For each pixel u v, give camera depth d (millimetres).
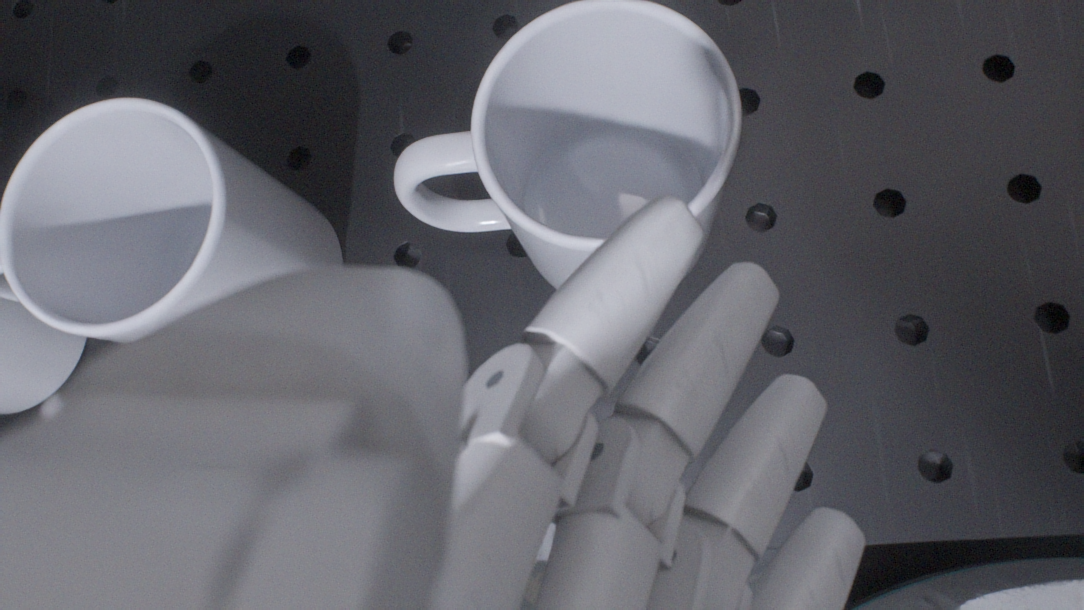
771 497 107
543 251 228
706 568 99
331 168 327
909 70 296
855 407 275
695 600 95
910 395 273
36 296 232
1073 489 259
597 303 90
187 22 354
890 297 281
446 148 227
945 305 277
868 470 270
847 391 276
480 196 314
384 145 325
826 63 302
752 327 109
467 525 72
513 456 78
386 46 335
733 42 310
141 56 354
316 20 343
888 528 266
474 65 326
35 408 327
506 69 224
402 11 337
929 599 727
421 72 329
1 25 370
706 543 101
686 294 293
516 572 73
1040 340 270
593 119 293
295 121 334
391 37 337
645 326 94
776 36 307
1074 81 285
